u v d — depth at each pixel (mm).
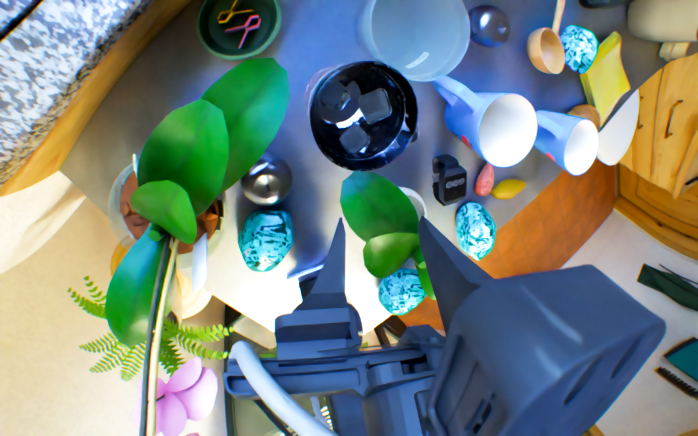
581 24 394
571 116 381
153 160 183
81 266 666
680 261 1653
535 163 517
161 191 175
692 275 1571
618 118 769
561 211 2006
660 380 1383
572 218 2103
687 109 809
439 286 178
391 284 506
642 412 1351
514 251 2034
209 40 276
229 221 402
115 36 156
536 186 547
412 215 335
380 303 531
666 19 367
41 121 157
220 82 204
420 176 457
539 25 380
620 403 1429
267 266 378
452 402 60
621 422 1374
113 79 248
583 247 2363
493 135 401
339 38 329
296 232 441
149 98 293
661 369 1351
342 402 313
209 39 276
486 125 416
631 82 500
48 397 428
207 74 305
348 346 354
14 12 131
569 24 390
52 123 170
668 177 1022
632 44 448
